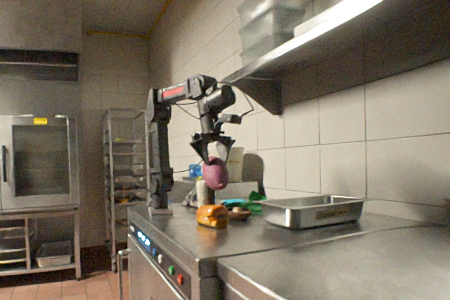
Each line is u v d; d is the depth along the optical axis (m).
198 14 2.140
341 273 0.444
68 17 2.202
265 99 1.333
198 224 0.853
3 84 2.968
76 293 2.285
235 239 0.679
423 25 0.809
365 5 0.665
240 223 0.852
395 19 0.792
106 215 3.199
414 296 0.377
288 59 1.072
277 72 1.235
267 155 1.445
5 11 2.065
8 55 2.639
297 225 0.737
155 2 2.778
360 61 0.942
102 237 3.293
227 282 0.514
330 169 1.084
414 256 0.518
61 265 2.504
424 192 0.793
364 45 0.931
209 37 1.990
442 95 0.767
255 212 1.017
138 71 3.397
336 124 1.049
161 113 1.036
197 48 2.183
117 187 3.223
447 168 0.758
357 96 0.959
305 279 0.432
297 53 1.008
